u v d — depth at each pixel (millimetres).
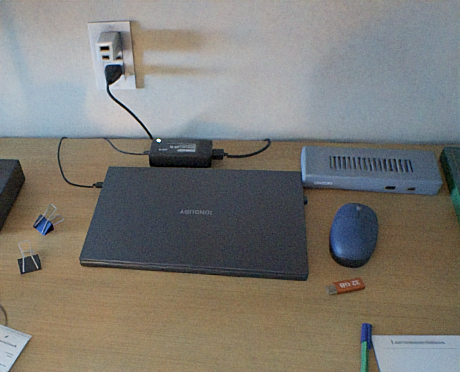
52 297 673
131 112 808
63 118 908
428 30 674
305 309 613
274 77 771
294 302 622
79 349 614
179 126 876
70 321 643
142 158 852
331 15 683
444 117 769
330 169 733
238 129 858
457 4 641
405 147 792
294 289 635
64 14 753
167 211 730
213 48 753
